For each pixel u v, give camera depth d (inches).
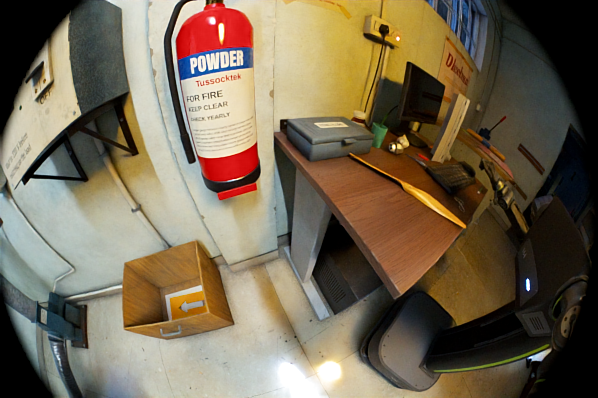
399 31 13.01
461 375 16.53
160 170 18.35
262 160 21.52
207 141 11.02
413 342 20.17
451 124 16.07
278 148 24.71
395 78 21.56
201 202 21.72
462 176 18.04
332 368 25.17
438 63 19.91
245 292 35.61
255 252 36.54
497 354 5.03
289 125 18.41
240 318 31.58
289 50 14.49
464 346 11.58
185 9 5.25
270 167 22.86
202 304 32.07
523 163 30.94
